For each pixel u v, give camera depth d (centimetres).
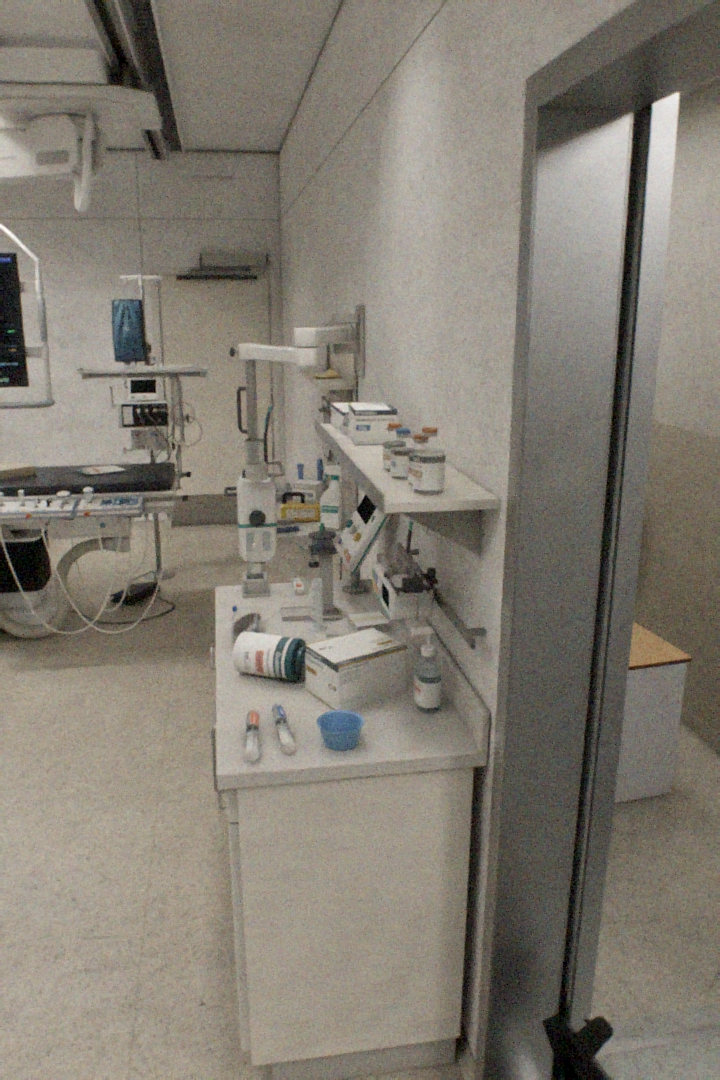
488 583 172.4
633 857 280.2
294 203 537.4
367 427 222.0
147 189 633.3
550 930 179.9
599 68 111.0
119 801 312.7
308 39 367.8
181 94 463.4
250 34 360.3
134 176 629.3
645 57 105.3
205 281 658.8
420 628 189.4
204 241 650.4
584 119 135.1
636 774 310.0
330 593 251.2
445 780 177.2
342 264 347.9
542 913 178.2
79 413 669.8
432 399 211.0
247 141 599.6
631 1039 208.3
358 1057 196.9
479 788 184.8
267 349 283.9
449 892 185.4
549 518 153.3
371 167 276.2
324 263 404.2
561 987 191.1
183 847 286.0
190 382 677.9
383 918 184.3
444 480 164.7
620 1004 219.5
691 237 344.8
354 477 189.1
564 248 140.3
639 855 281.1
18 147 408.8
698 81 116.1
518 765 166.8
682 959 234.8
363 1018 191.3
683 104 344.3
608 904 257.8
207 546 647.4
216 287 661.4
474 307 173.2
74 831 294.2
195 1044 207.5
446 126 186.9
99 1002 220.1
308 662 201.3
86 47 375.1
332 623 247.2
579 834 178.1
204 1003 220.4
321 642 202.6
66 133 394.3
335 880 179.5
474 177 168.9
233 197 645.1
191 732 364.4
